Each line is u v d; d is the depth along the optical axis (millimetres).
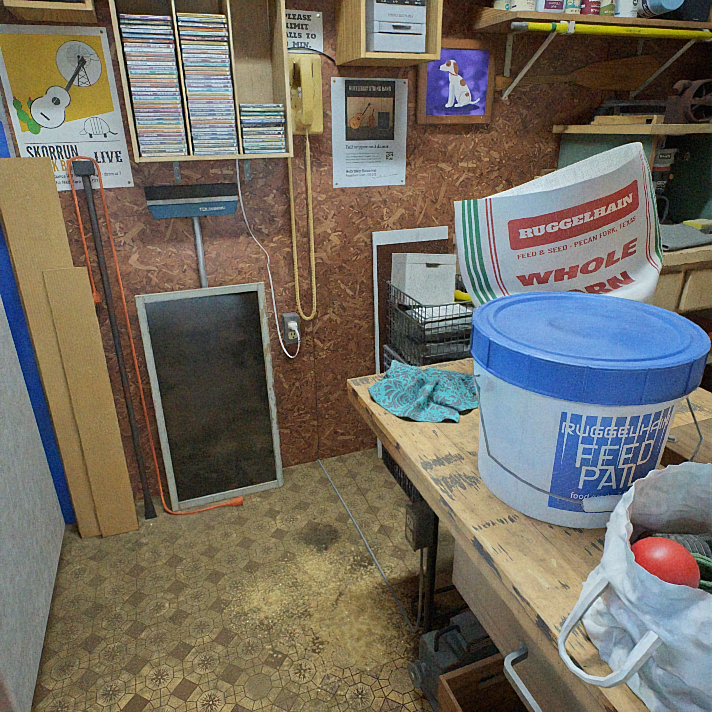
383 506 2008
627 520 604
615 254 1109
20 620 1246
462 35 1853
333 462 2273
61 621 1558
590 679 549
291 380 2106
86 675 1404
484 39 1884
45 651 1470
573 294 943
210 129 1546
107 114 1576
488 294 1081
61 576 1715
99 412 1750
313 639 1494
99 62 1524
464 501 853
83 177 1582
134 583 1685
